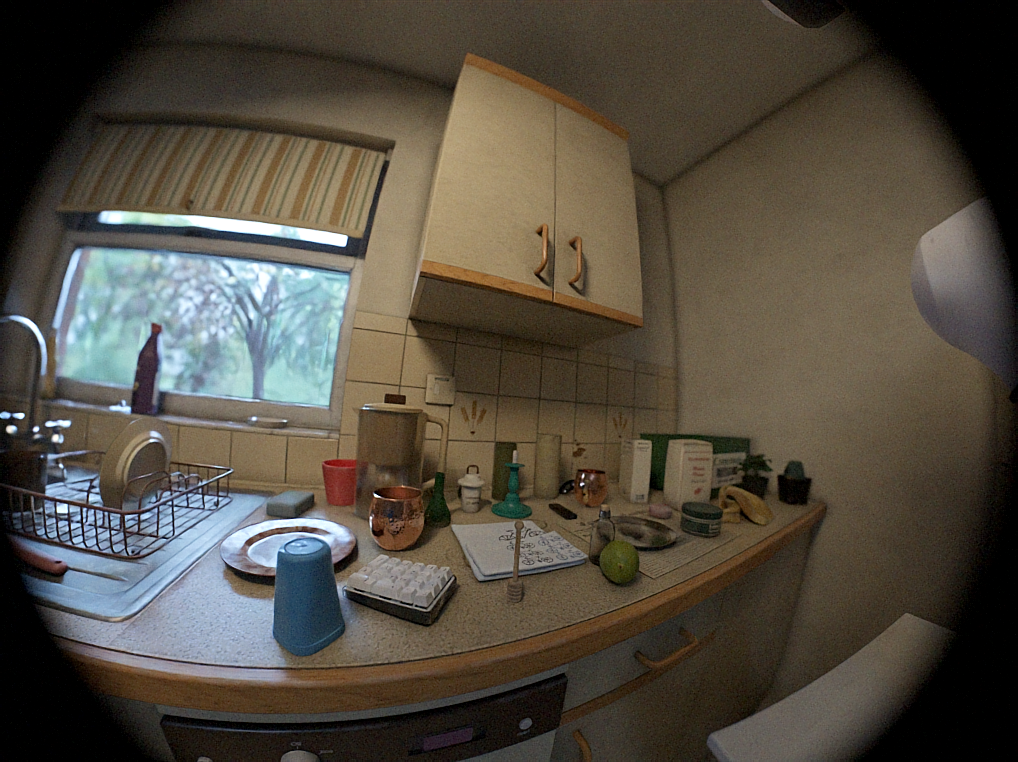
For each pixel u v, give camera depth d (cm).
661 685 37.0
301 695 15.7
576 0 56.4
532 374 95.7
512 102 64.4
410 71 84.1
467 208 57.0
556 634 26.4
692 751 42.4
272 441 65.0
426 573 32.4
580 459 100.9
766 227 88.2
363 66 78.6
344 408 72.9
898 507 46.4
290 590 20.2
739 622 47.6
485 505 70.9
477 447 86.6
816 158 66.7
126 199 50.7
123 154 48.5
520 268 60.8
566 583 36.9
